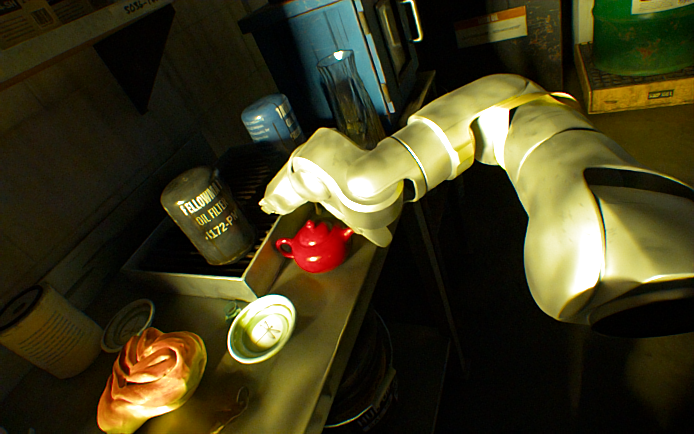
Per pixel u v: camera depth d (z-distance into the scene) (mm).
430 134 297
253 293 499
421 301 1495
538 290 184
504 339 1247
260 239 570
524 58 2067
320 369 402
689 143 1589
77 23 420
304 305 483
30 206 616
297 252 503
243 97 1102
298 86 951
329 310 462
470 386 1170
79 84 691
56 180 654
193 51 938
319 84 926
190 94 930
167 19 604
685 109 1765
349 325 442
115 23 461
